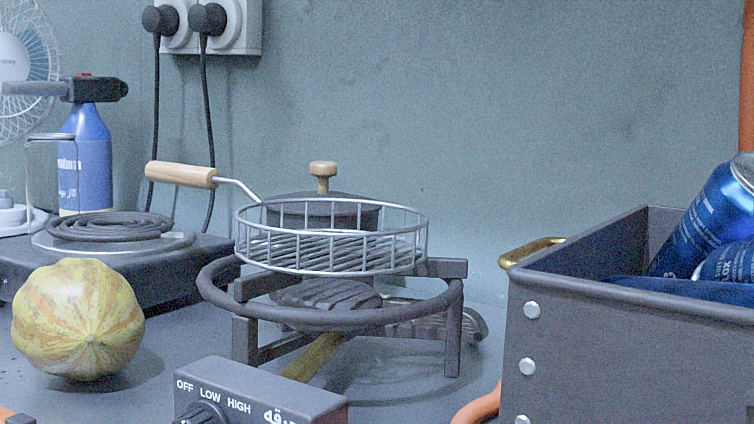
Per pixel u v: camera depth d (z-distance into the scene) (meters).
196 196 1.061
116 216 0.814
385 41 0.859
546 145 0.769
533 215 0.787
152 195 1.112
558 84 0.754
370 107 0.881
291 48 0.934
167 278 0.729
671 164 0.704
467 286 0.841
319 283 0.620
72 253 0.707
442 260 0.590
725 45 0.665
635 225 0.497
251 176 0.998
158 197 1.106
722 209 0.415
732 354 0.283
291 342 0.563
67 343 0.523
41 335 0.524
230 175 1.019
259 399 0.406
